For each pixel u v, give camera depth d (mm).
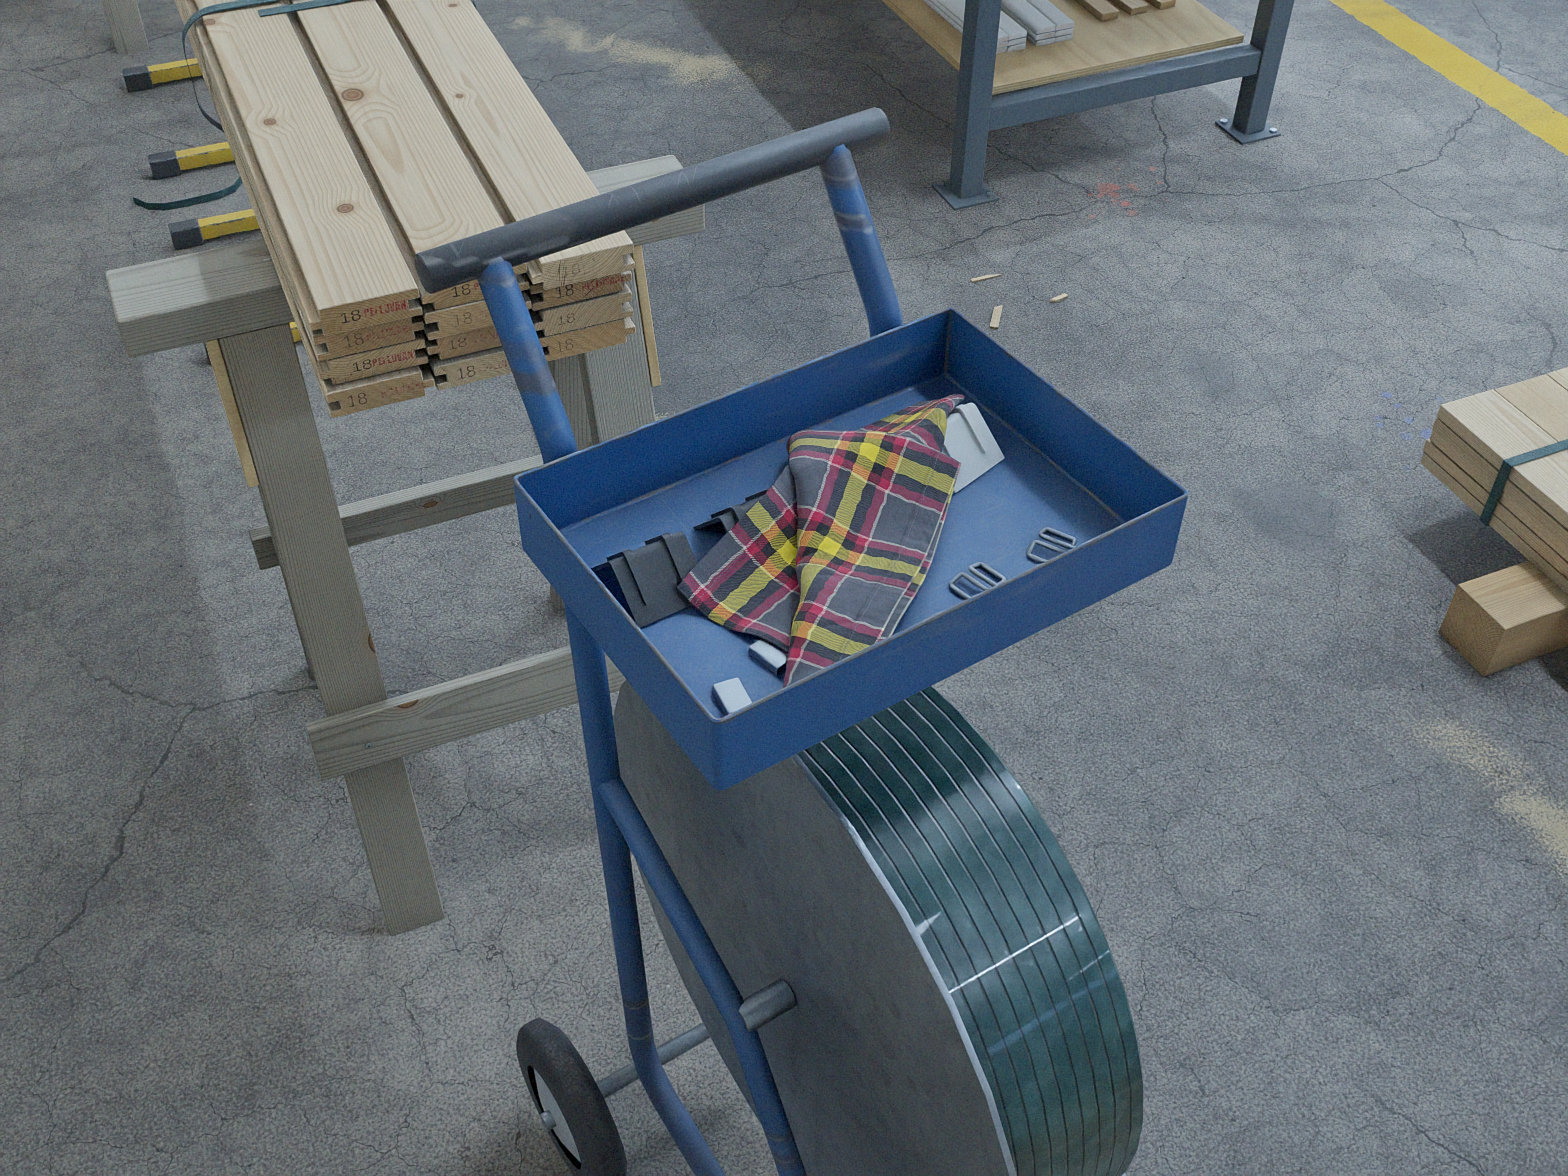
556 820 2118
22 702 2258
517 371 1180
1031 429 1292
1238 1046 1890
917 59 3677
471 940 1985
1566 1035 1904
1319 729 2243
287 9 1764
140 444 2666
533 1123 1814
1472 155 3386
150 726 2228
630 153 3362
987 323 2934
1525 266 3085
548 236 1179
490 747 2206
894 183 3284
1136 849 2093
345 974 1949
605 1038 1891
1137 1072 1243
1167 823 2123
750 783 1280
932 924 1171
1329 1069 1870
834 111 3498
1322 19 3842
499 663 2319
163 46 3690
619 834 1482
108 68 3611
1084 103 3206
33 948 1972
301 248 1426
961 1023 1119
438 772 2174
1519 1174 1781
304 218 1462
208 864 2063
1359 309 2977
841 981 1277
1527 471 2320
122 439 2675
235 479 2605
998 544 1215
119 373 2804
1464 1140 1809
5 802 2132
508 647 2342
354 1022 1903
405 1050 1877
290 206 1476
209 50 1720
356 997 1927
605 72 3618
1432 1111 1834
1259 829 2118
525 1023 1904
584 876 2055
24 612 2384
